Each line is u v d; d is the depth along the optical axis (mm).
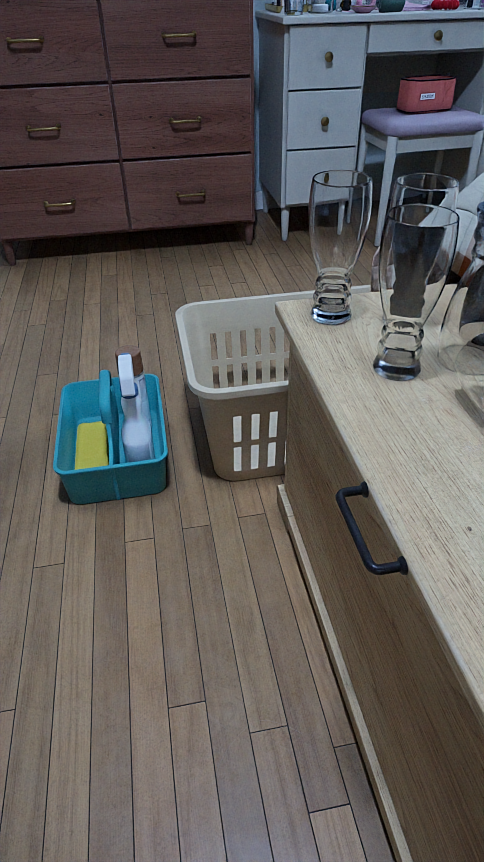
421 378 739
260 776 795
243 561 1086
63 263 2228
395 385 727
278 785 785
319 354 789
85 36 1797
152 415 1445
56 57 1815
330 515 841
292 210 2680
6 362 1661
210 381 1444
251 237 2327
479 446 632
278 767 803
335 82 2024
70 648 951
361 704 806
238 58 1909
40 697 887
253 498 1215
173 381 1570
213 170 2108
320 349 799
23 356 1686
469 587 488
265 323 1391
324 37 1935
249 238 2326
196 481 1259
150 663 928
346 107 2081
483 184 1056
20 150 1954
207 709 868
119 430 1399
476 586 489
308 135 2115
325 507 863
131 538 1134
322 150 2156
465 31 2003
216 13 1823
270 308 1373
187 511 1189
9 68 1810
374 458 619
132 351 1272
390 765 712
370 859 718
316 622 981
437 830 586
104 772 802
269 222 2556
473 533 535
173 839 738
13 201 2047
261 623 981
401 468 606
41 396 1524
